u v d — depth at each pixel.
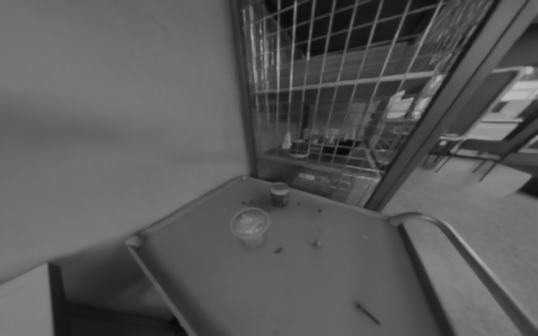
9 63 0.181
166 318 0.552
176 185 0.430
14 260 0.225
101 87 0.251
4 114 0.187
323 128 1.353
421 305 0.220
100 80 0.248
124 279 0.377
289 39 0.757
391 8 0.539
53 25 0.199
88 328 0.271
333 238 0.341
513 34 0.218
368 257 0.295
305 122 1.523
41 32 0.193
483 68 0.246
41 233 0.240
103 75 0.250
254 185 0.599
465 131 0.303
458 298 0.688
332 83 0.391
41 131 0.214
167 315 0.552
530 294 0.700
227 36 0.436
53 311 0.182
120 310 0.391
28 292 0.201
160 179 0.384
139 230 0.374
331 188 0.941
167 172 0.395
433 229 1.096
